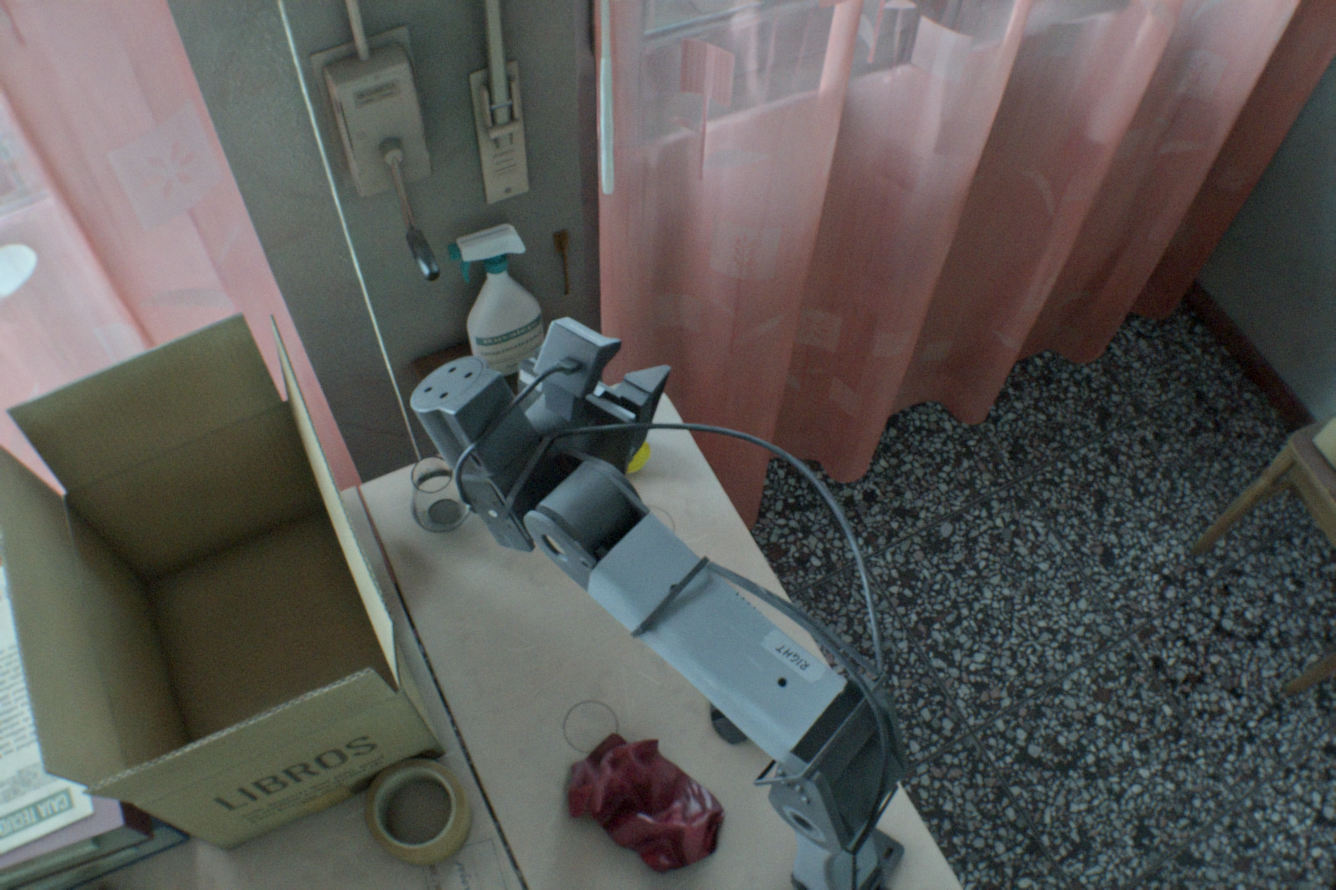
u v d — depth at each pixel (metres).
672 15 1.266
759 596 0.635
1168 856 1.689
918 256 1.490
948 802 1.747
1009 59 1.210
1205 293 2.345
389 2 1.012
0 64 0.669
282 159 1.102
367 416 1.545
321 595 1.124
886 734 0.613
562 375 0.723
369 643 1.096
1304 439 1.667
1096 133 1.471
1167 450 2.174
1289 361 2.175
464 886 0.963
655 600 0.644
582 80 1.254
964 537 2.041
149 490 0.999
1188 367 2.305
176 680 1.057
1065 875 1.673
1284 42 1.670
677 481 1.231
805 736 0.624
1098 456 2.159
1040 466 2.139
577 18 1.172
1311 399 2.148
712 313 1.424
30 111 0.710
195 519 1.074
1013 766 1.785
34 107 0.708
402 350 1.466
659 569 0.653
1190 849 1.695
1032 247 1.715
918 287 1.555
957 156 1.323
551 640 1.114
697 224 1.301
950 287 1.858
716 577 0.659
